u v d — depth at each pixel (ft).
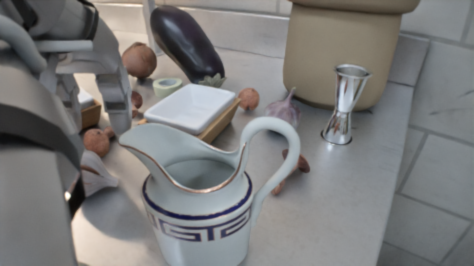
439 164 1.887
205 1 2.434
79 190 0.258
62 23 0.530
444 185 1.930
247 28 2.242
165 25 1.523
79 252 0.753
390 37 1.159
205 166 0.738
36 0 0.422
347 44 1.201
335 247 0.758
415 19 1.566
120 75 0.807
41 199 0.166
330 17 1.169
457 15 1.408
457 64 1.533
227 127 1.319
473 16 1.351
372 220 0.831
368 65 1.229
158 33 1.556
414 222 2.234
